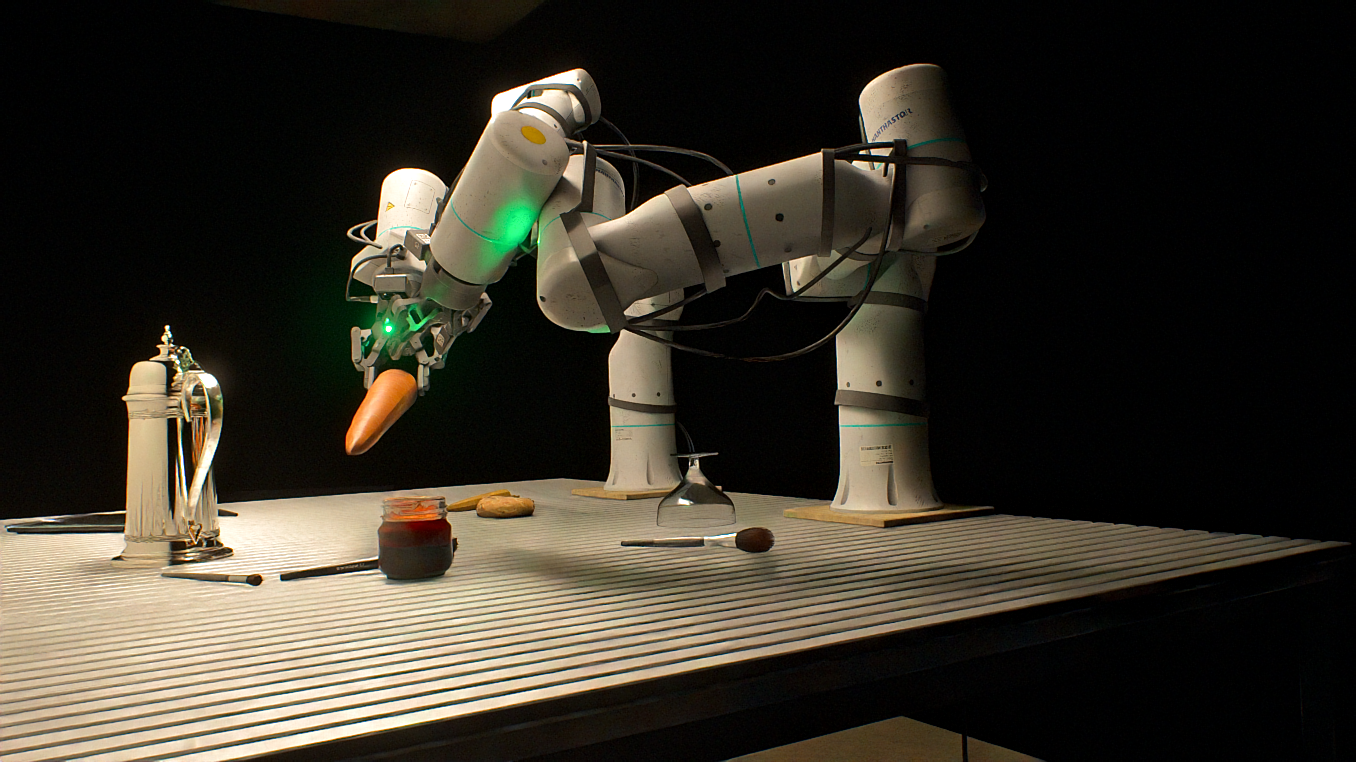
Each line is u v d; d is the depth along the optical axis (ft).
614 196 4.183
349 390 15.849
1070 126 9.484
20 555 4.873
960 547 4.085
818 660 2.548
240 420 15.057
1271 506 8.070
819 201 3.762
